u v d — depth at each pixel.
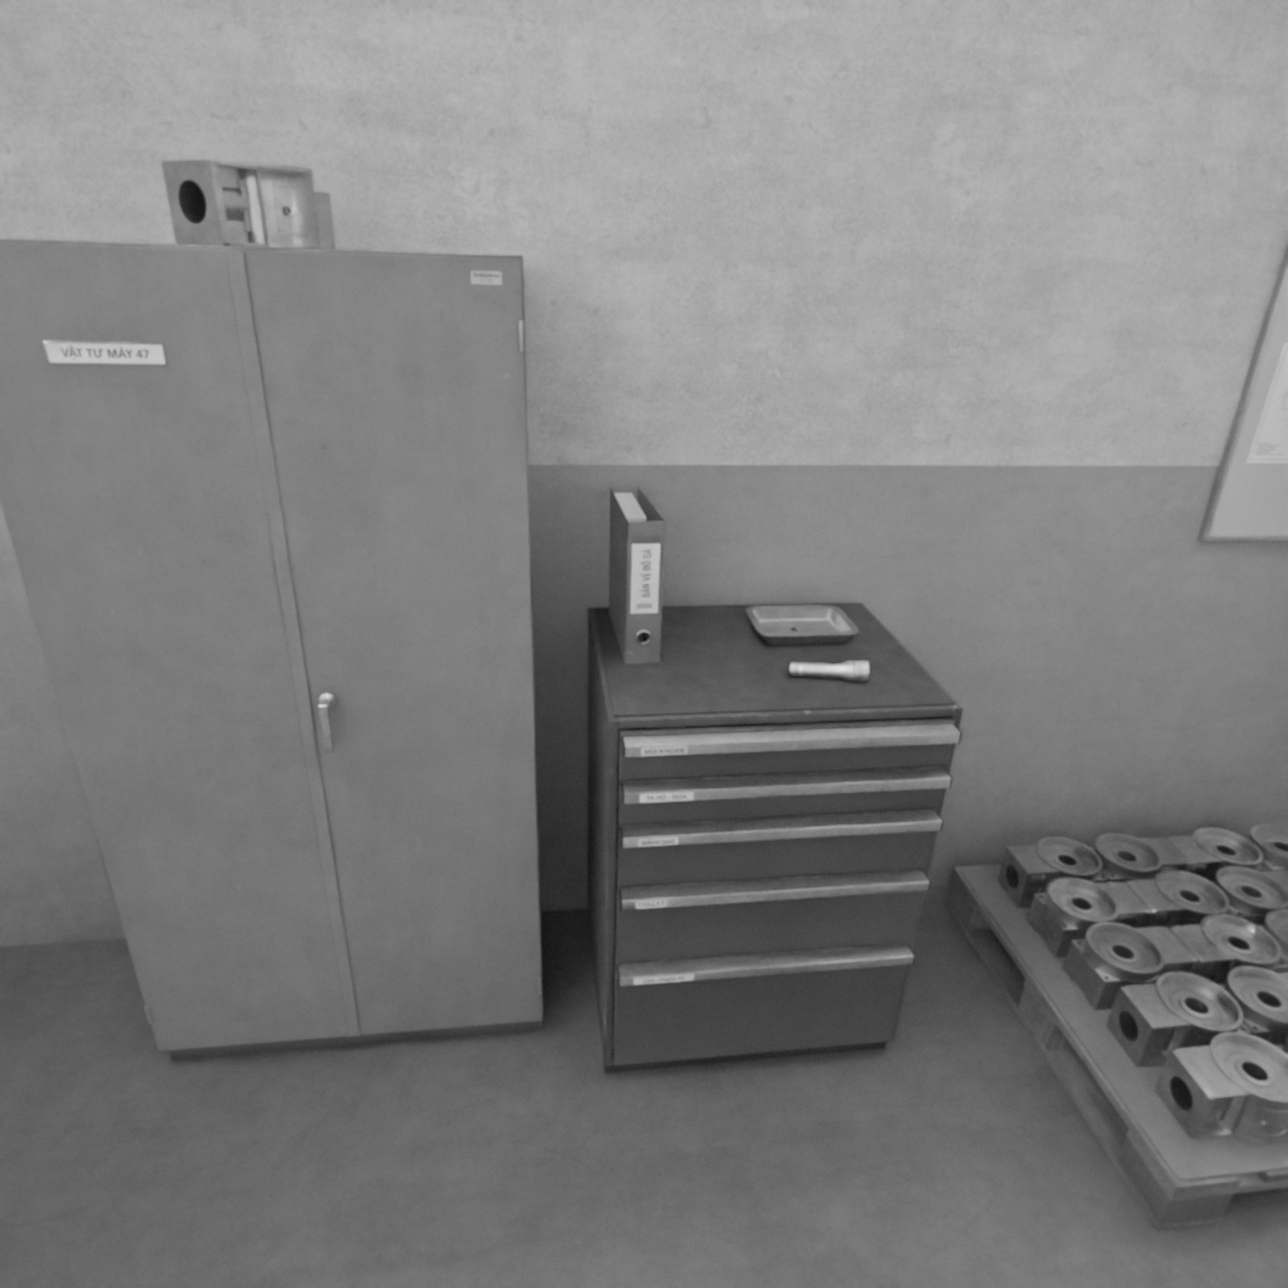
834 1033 2.066
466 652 1.702
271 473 1.510
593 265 1.874
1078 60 1.828
